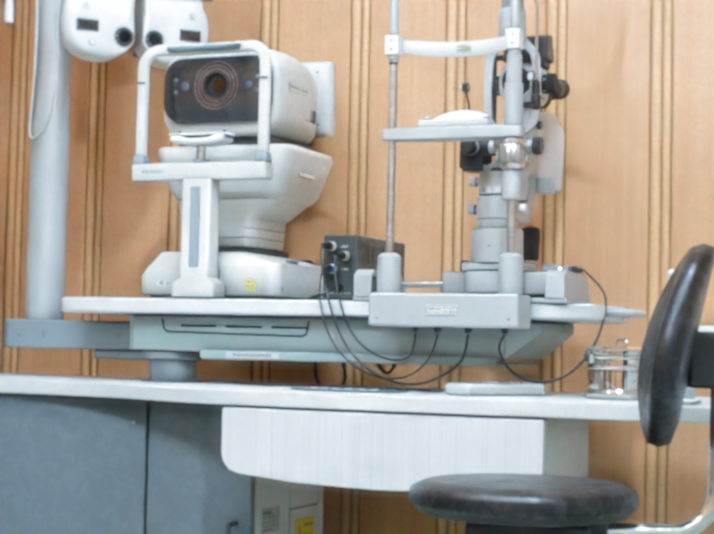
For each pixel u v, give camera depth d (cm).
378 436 258.0
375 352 287.6
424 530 331.6
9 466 301.9
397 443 256.7
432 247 334.3
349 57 343.8
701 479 310.7
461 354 281.5
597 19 323.5
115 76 365.6
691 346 219.4
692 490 311.2
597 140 322.1
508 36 271.3
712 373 222.1
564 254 323.7
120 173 363.7
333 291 296.0
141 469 291.1
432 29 336.9
